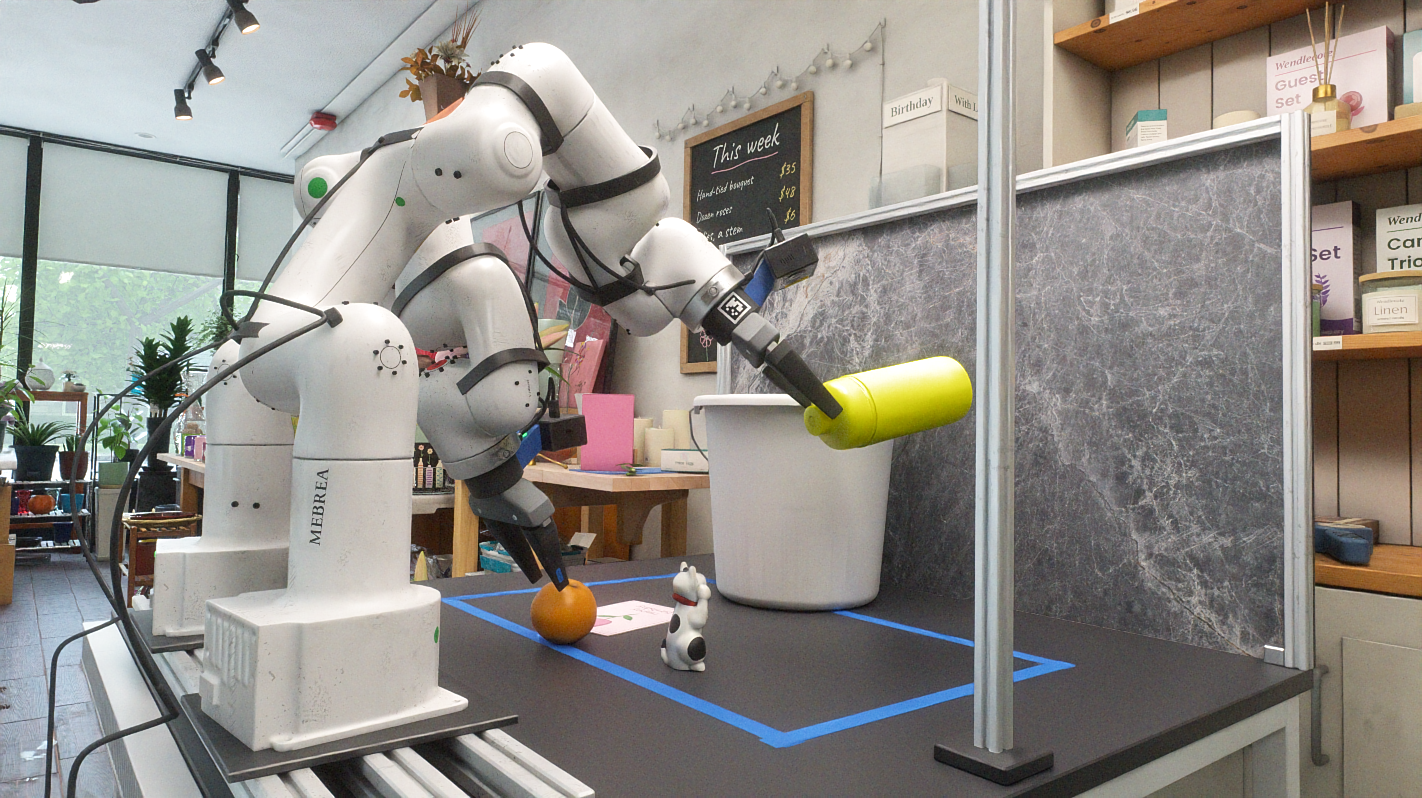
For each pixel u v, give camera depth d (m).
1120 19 1.493
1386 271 1.315
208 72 4.660
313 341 0.604
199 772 0.594
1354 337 1.216
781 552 1.137
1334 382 1.403
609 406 1.988
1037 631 1.059
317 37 4.656
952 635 1.030
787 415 1.127
